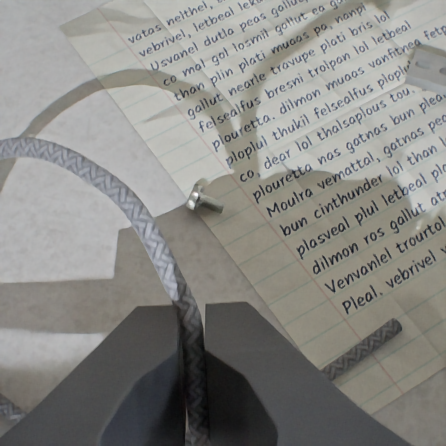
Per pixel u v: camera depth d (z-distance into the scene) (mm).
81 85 338
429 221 302
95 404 170
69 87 337
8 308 290
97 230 305
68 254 300
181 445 195
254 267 295
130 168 317
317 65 339
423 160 315
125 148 322
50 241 303
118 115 330
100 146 323
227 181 313
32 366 280
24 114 332
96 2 360
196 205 302
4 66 344
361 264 295
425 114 326
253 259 297
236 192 311
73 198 312
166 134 324
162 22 353
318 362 277
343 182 311
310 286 291
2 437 161
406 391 271
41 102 334
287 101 330
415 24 349
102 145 323
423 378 273
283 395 170
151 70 340
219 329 195
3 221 308
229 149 320
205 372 191
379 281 291
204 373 202
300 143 320
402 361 277
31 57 346
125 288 293
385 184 310
